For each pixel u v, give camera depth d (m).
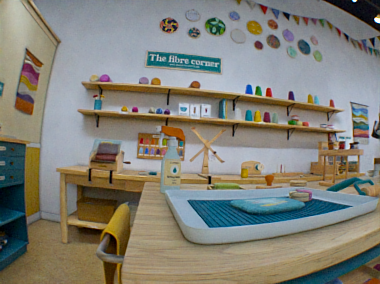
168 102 2.760
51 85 2.599
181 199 0.596
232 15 3.044
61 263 1.399
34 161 2.316
